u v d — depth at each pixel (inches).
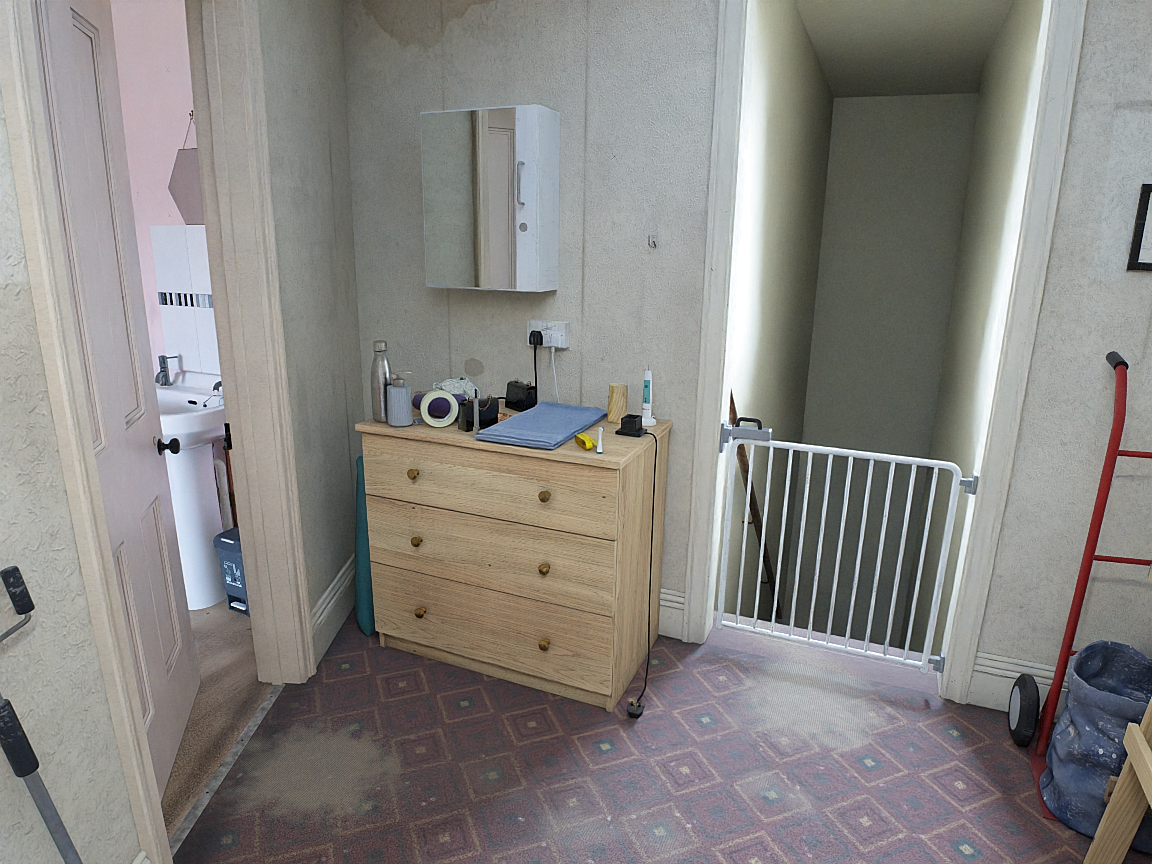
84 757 49.11
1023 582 82.04
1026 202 72.97
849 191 229.36
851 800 71.88
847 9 138.02
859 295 235.72
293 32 83.04
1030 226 73.14
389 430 87.00
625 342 94.74
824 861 64.53
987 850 65.46
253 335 77.89
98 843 50.40
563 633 84.47
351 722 82.69
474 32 92.70
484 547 86.07
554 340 96.15
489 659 90.04
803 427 253.49
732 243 86.18
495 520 84.47
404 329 108.36
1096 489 76.76
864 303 235.69
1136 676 70.48
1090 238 71.60
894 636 258.07
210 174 73.40
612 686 84.49
